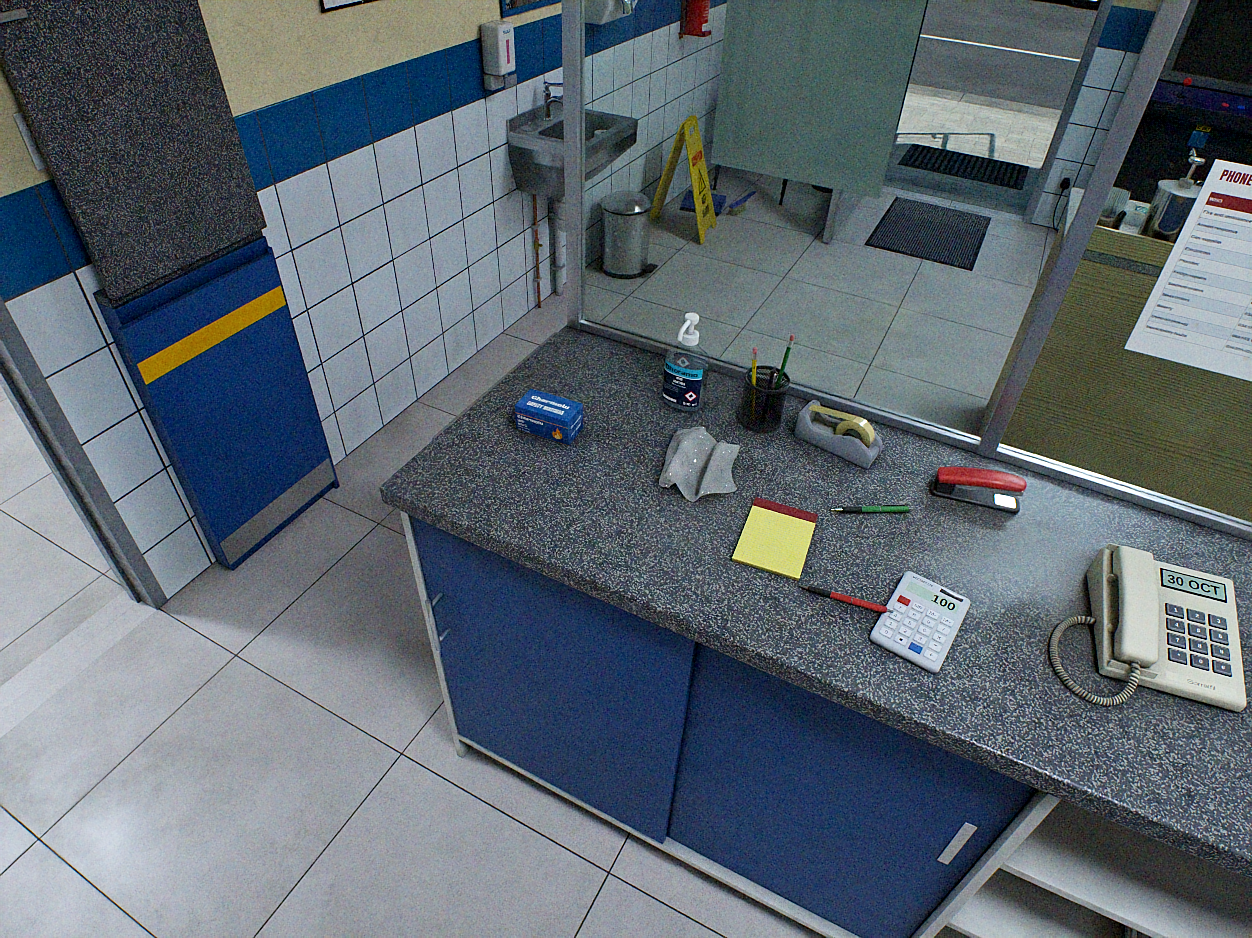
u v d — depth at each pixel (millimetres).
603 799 1651
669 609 1096
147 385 1831
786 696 1158
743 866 1566
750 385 1360
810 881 1468
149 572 2151
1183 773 918
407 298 2781
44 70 1448
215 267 1940
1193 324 1100
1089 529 1242
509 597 1339
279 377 2203
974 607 1112
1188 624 1037
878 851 1290
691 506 1258
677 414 1446
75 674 2044
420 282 2816
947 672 1026
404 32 2339
